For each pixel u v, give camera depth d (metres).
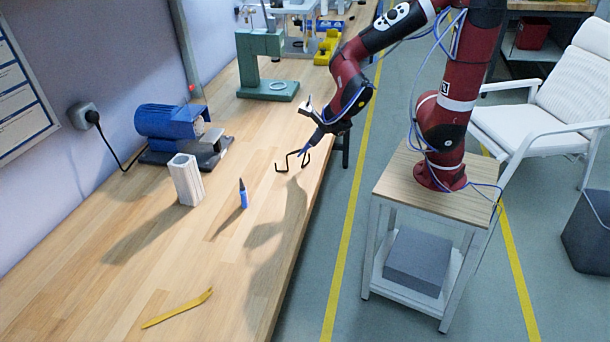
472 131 2.436
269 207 1.140
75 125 1.120
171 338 0.811
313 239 2.173
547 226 2.202
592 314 1.747
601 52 2.180
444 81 1.004
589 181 2.521
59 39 1.045
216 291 0.904
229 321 0.840
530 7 2.985
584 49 2.300
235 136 1.479
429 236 1.841
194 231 1.068
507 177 2.181
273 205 1.147
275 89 1.728
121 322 0.845
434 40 4.919
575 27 3.037
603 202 1.960
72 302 0.891
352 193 2.491
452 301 1.527
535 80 2.548
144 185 1.244
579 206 1.948
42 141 1.030
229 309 0.864
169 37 1.549
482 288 1.876
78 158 1.159
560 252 2.045
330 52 2.088
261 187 1.218
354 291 1.884
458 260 1.840
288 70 2.009
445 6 1.005
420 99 1.229
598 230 1.758
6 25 0.889
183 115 1.268
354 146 2.946
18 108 0.946
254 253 0.996
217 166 1.319
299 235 1.044
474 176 1.448
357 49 1.081
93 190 1.235
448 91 0.998
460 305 1.804
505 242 2.112
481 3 0.859
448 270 1.794
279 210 1.128
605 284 1.875
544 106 2.519
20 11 0.928
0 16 0.873
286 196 1.179
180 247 1.021
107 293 0.909
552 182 2.523
